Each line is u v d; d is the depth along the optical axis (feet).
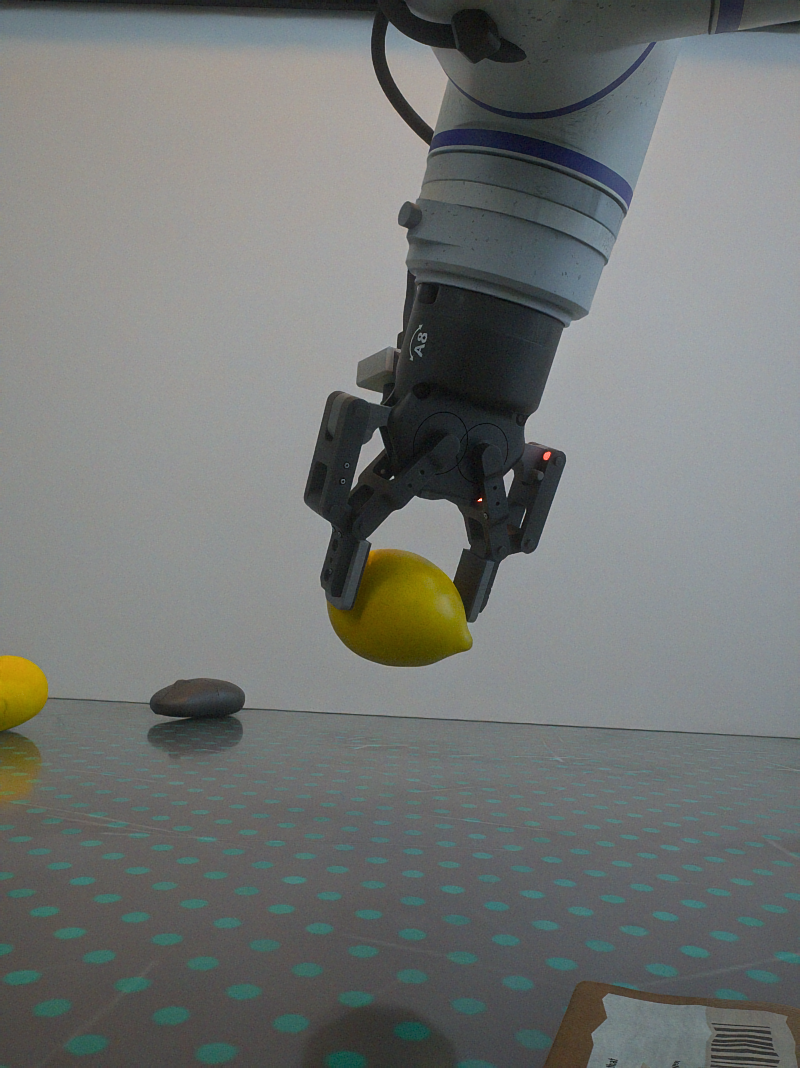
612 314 3.112
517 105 1.034
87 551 3.072
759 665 2.976
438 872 1.208
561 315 1.234
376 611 1.332
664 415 3.071
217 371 3.126
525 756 2.268
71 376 3.137
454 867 1.236
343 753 2.169
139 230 3.186
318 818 1.484
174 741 2.222
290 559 3.051
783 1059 0.674
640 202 3.151
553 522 3.042
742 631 2.989
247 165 3.201
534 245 1.148
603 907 1.095
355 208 3.175
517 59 0.888
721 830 1.547
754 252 3.122
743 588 3.003
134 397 3.124
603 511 3.042
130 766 1.860
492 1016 0.781
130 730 2.370
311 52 3.240
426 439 1.290
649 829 1.527
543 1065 0.699
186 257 3.171
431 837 1.396
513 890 1.145
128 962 0.857
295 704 3.001
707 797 1.842
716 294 3.110
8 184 3.216
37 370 3.142
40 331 3.157
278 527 3.064
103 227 3.191
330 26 3.248
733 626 2.991
